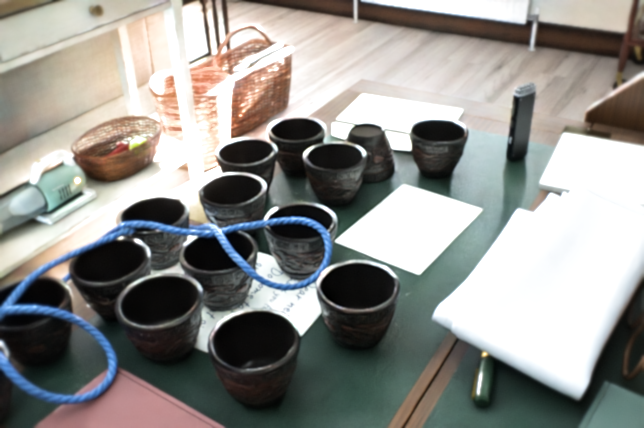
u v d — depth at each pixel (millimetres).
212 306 660
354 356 613
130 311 611
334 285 635
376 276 633
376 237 766
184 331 583
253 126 2773
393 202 827
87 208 1992
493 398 569
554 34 3430
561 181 844
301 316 659
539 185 844
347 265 634
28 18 1625
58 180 1920
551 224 656
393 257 734
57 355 614
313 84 3160
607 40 3315
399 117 1020
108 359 584
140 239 685
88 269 667
